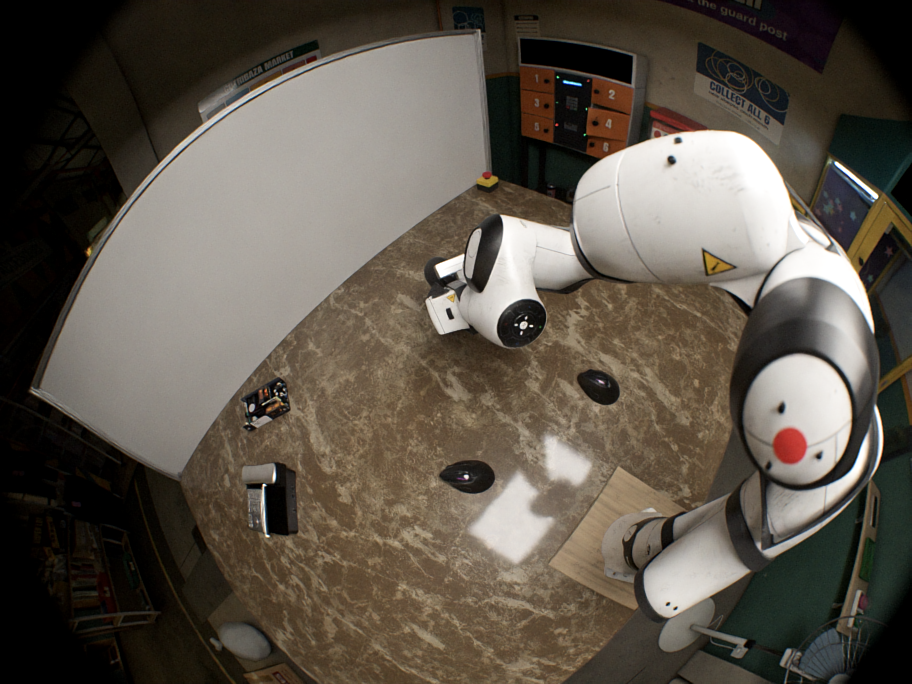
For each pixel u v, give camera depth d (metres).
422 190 1.059
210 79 0.380
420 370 0.807
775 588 0.452
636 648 0.752
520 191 1.219
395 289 0.965
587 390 0.721
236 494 0.628
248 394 0.758
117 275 0.268
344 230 0.894
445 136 0.968
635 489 0.586
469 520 0.603
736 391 0.099
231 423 0.752
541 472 0.647
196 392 0.659
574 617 0.450
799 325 0.060
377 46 0.499
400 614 0.480
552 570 0.524
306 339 0.895
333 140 0.661
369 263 1.047
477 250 0.383
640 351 0.781
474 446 0.693
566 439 0.682
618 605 0.447
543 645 0.415
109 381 0.300
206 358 0.661
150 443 0.491
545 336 0.831
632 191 0.153
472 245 0.410
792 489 0.065
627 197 0.158
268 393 0.773
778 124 0.548
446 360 0.816
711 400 0.678
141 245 0.319
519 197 1.192
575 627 0.433
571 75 1.183
